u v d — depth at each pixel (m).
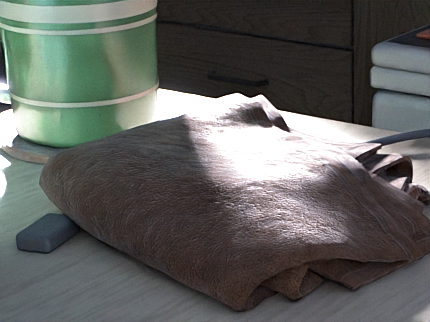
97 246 0.536
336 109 2.770
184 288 0.496
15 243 0.540
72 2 0.604
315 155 0.541
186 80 2.975
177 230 0.496
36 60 0.619
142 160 0.529
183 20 2.916
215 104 0.596
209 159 0.536
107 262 0.520
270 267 0.468
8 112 0.720
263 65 2.836
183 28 2.924
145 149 0.538
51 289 0.496
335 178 0.527
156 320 0.470
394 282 0.500
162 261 0.494
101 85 0.625
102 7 0.609
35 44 0.615
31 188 0.603
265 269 0.468
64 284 0.500
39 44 0.614
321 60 2.746
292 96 2.823
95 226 0.522
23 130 0.645
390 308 0.478
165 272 0.497
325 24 2.707
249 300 0.476
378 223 0.512
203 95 2.963
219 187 0.508
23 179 0.615
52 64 0.617
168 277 0.506
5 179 0.615
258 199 0.500
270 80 2.840
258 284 0.466
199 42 2.913
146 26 0.633
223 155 0.542
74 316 0.473
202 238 0.488
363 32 2.661
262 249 0.475
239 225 0.488
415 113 0.799
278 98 2.846
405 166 0.606
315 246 0.477
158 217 0.503
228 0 2.825
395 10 2.600
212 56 2.907
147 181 0.517
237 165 0.529
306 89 2.795
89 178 0.527
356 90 2.722
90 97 0.626
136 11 0.623
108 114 0.633
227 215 0.494
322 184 0.519
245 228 0.486
